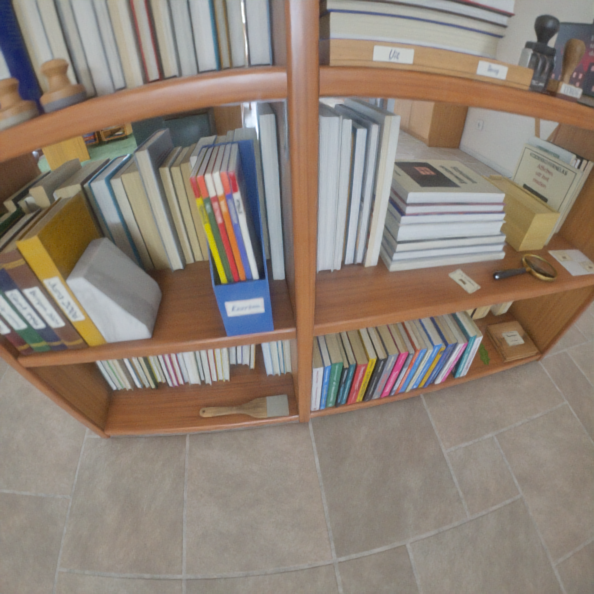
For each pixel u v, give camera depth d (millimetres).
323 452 636
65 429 660
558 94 237
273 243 450
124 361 618
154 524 513
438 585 408
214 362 658
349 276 502
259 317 398
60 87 191
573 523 430
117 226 456
